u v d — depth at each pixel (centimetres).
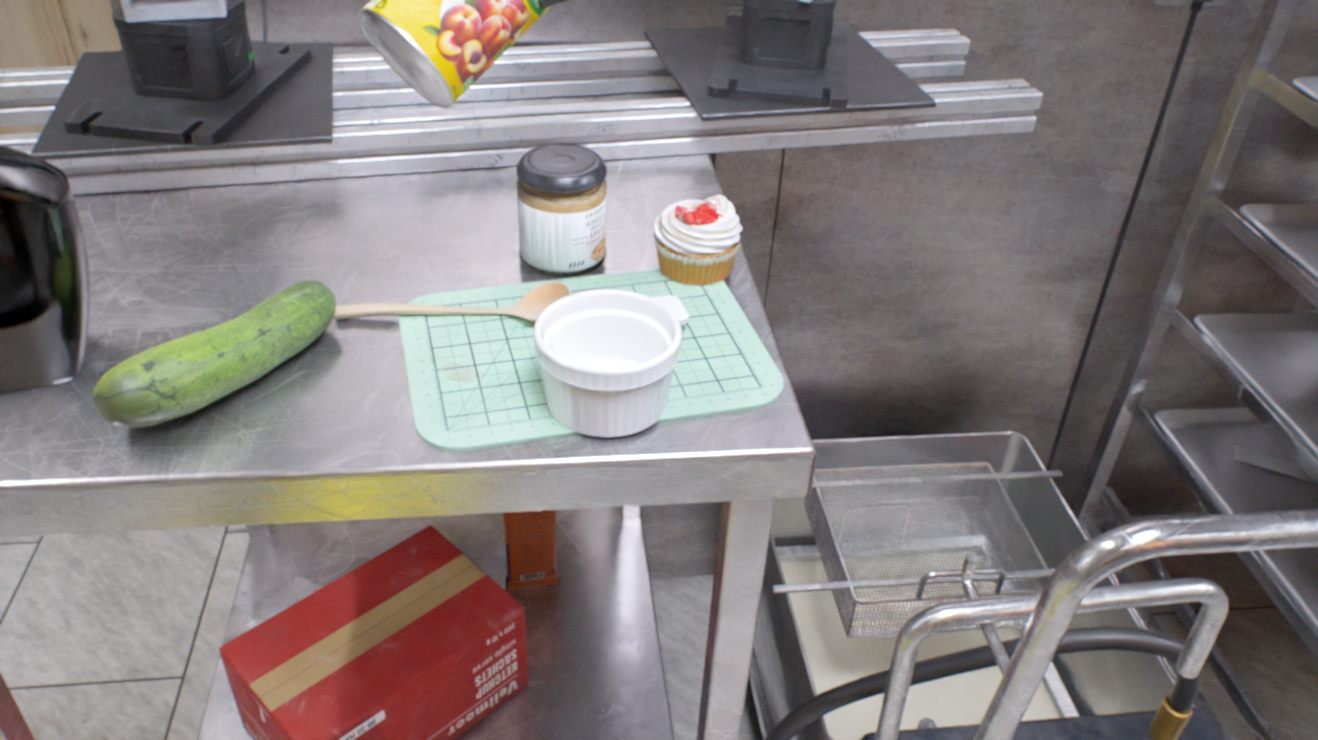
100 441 62.8
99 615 165.1
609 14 119.3
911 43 113.3
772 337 74.5
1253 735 155.9
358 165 90.9
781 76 99.4
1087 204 141.6
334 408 66.2
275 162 89.6
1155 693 123.9
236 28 90.6
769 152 131.8
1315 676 165.1
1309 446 121.9
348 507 63.3
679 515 167.8
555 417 65.6
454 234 84.4
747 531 71.3
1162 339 148.1
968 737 107.1
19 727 77.7
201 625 164.4
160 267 78.6
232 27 89.8
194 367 62.8
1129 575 180.8
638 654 138.5
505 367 69.9
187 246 81.2
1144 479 175.0
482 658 123.0
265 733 117.0
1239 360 138.9
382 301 76.2
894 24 123.7
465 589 126.6
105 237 81.8
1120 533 65.2
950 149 134.4
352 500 63.0
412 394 67.2
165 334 71.8
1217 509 137.6
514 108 94.8
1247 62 125.6
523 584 146.2
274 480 61.4
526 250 78.9
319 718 111.6
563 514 158.8
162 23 85.5
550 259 78.1
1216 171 132.6
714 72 99.5
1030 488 153.3
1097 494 165.6
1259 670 165.6
